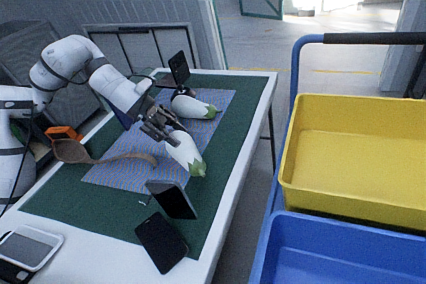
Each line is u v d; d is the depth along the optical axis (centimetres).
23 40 155.6
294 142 66.6
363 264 47.6
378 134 71.1
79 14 226.6
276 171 65.0
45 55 50.9
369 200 43.2
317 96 67.9
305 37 66.5
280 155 68.9
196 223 54.3
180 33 210.0
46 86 59.1
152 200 60.2
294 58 70.0
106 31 226.5
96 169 70.0
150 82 58.4
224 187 60.4
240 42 304.0
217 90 93.3
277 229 46.2
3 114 63.7
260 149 167.8
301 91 212.4
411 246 39.0
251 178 150.9
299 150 71.4
